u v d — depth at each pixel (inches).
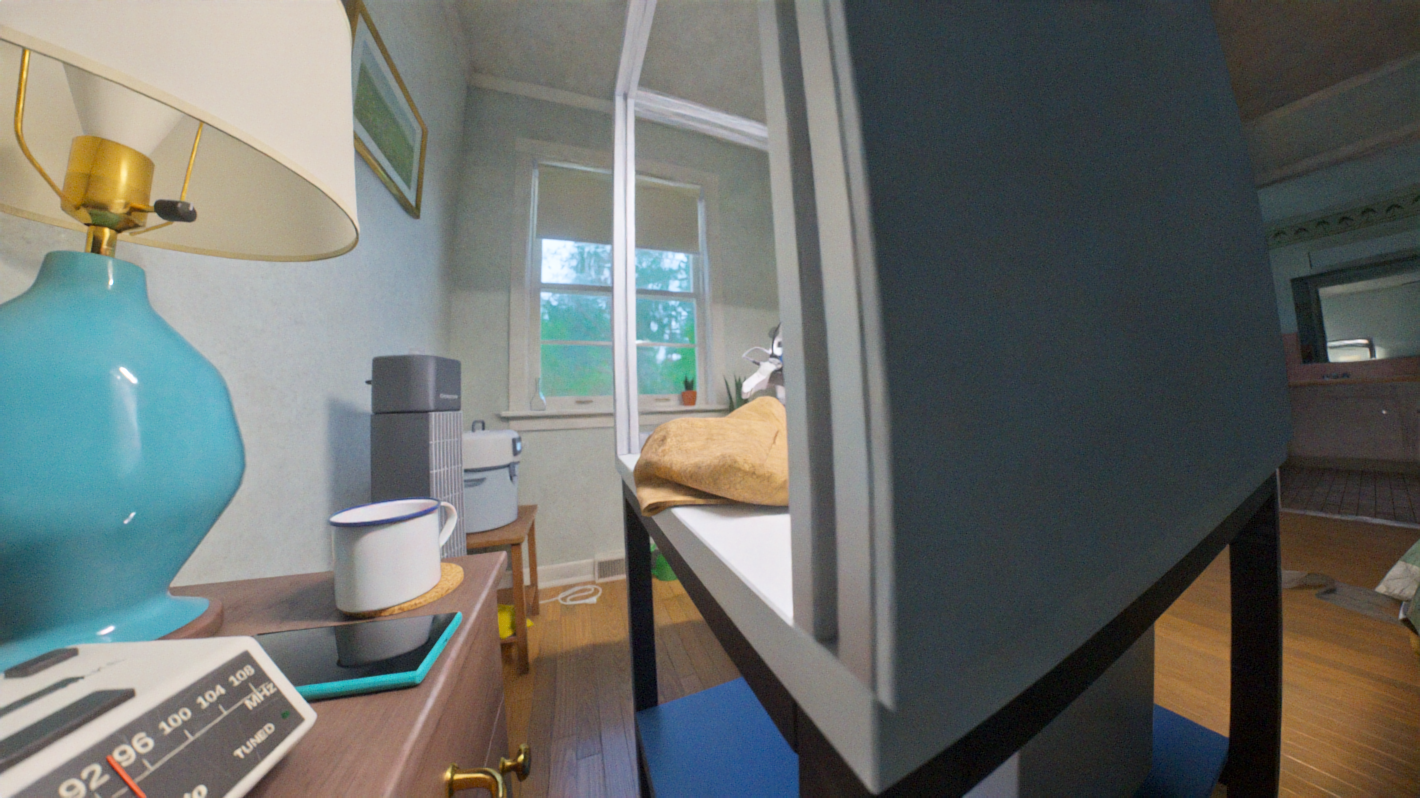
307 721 5.54
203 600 9.45
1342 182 85.87
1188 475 7.06
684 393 68.67
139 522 7.23
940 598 3.44
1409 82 49.10
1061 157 5.40
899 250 3.52
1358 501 65.57
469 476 38.65
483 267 58.39
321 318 26.03
